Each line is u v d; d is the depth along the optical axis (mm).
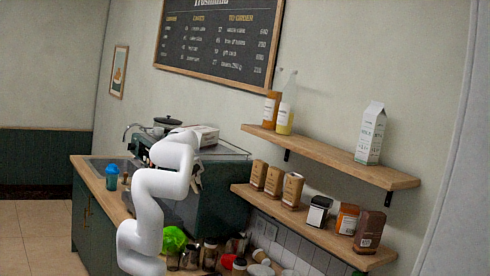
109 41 4415
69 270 3070
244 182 2024
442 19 1230
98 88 4689
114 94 4085
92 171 2888
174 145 1276
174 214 2093
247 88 2172
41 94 4352
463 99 361
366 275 1494
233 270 1714
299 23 1880
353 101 1606
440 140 1255
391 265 1401
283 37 1979
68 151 4695
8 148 4260
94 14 4452
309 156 1519
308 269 1775
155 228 1183
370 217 1302
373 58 1515
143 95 3469
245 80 2217
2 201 4033
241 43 2254
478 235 334
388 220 1434
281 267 1917
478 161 341
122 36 4033
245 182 2028
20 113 4262
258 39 2125
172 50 2989
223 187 1960
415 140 1348
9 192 4321
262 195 1856
